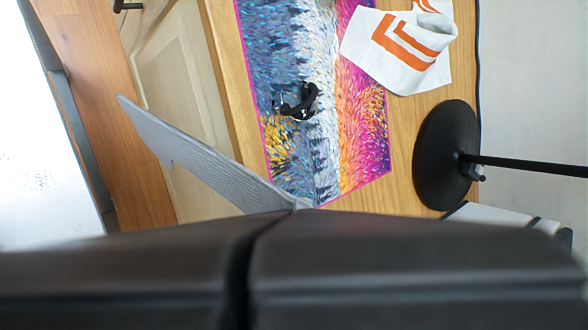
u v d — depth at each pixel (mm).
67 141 245
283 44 328
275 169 344
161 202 1052
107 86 921
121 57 931
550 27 464
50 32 831
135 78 782
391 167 459
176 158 274
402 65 409
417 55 395
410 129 474
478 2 524
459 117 517
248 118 318
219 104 345
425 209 527
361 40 388
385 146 445
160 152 349
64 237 252
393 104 444
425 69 417
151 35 539
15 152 228
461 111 520
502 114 553
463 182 553
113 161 955
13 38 219
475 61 555
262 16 311
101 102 917
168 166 430
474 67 556
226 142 364
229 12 293
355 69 391
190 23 344
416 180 485
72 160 248
